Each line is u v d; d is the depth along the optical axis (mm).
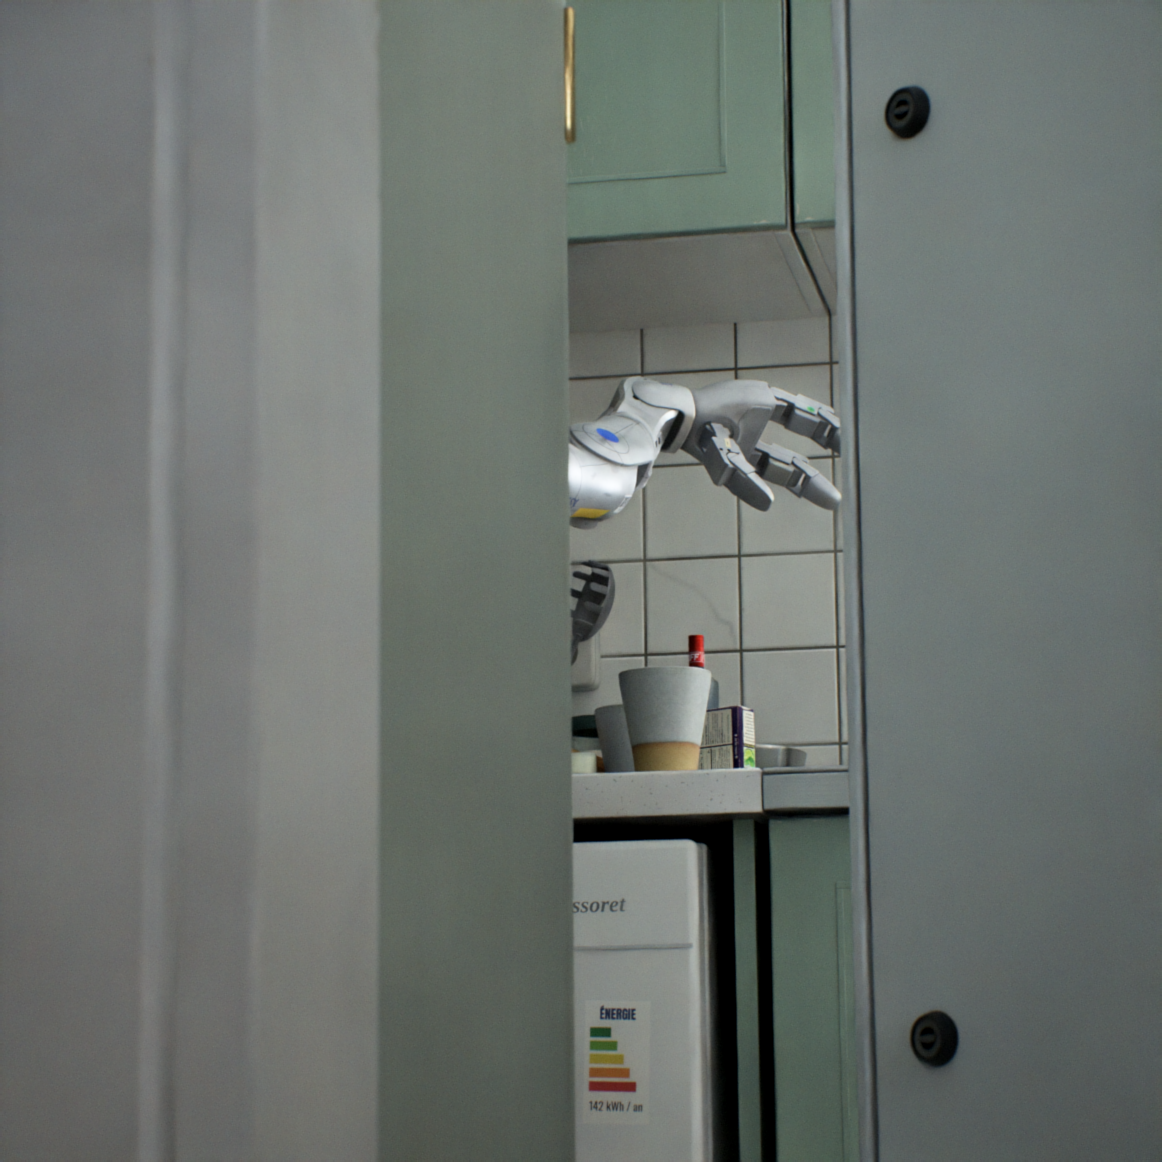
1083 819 1536
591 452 2549
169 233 732
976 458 1616
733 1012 2790
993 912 1574
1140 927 1503
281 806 733
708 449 2747
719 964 2723
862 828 1651
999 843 1576
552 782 1287
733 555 3273
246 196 741
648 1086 2601
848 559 1679
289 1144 728
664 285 3177
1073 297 1579
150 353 726
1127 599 1530
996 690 1588
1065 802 1546
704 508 3288
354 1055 786
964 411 1626
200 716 721
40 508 725
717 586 3271
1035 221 1604
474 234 1190
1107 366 1557
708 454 2747
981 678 1597
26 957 706
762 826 2711
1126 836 1515
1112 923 1516
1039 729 1564
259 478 729
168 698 714
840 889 2616
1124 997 1505
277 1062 721
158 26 740
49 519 724
